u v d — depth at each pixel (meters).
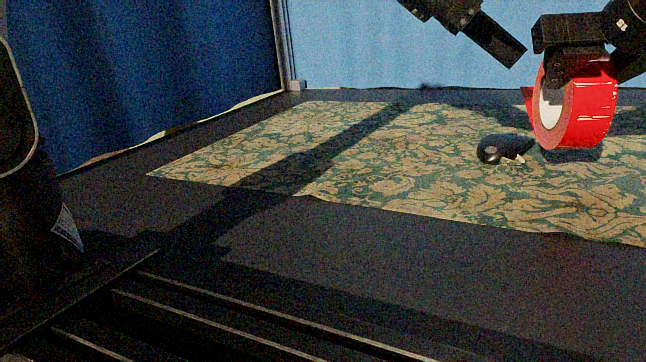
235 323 0.286
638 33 0.352
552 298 0.339
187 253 0.456
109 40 0.789
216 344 0.305
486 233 0.434
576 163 0.553
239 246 0.458
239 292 0.316
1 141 0.282
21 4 0.673
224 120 0.976
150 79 0.901
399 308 0.345
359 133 0.782
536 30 0.394
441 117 0.823
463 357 0.242
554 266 0.376
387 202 0.517
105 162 0.774
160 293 0.325
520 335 0.308
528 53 0.941
